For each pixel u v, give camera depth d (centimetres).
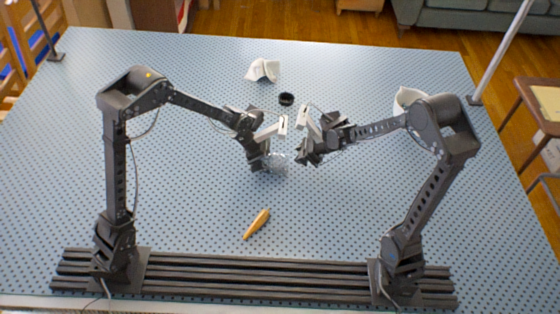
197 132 151.4
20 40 185.1
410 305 108.2
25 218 122.8
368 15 367.0
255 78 174.5
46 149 141.4
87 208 126.5
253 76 174.9
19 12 179.6
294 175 140.4
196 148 146.0
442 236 127.5
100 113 155.0
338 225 127.9
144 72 82.8
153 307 107.6
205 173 138.6
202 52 185.6
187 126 153.2
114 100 79.3
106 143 83.7
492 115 284.0
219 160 142.9
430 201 85.6
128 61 177.8
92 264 103.6
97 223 98.9
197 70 176.5
